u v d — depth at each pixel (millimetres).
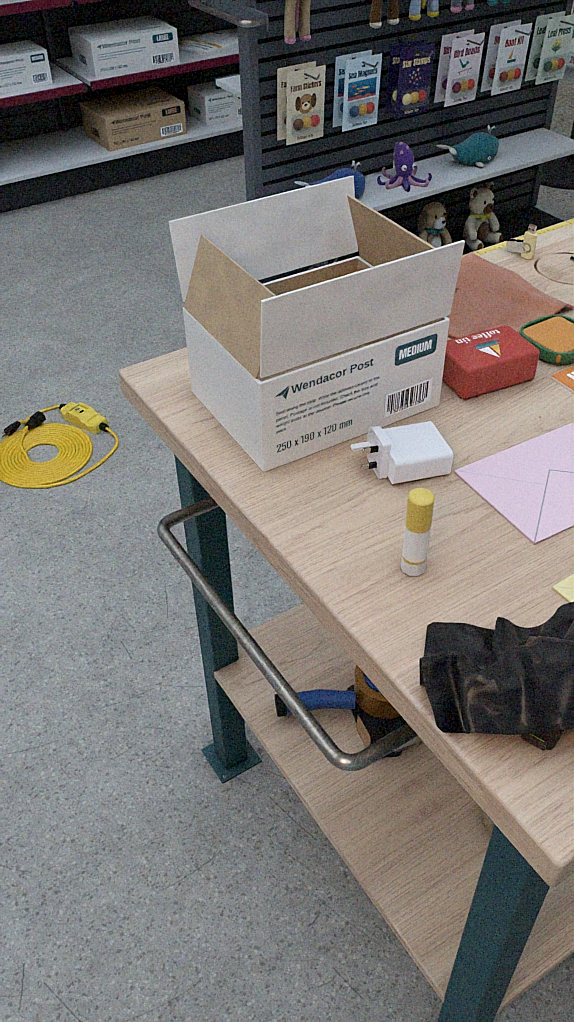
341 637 825
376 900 1193
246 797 1658
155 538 2192
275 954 1445
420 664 741
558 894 1195
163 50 3695
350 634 804
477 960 958
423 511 793
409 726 832
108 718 1795
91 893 1525
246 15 2330
